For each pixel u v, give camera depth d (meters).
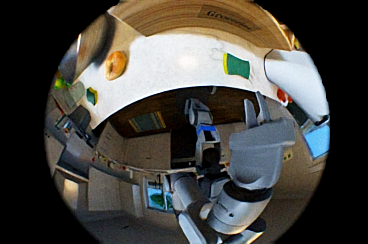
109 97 0.133
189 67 0.137
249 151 0.060
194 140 1.417
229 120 1.638
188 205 0.095
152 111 1.258
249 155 0.058
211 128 0.526
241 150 0.074
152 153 1.337
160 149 1.384
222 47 0.076
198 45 0.082
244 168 0.058
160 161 1.215
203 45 0.081
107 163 0.991
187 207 0.086
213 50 0.091
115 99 0.152
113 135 1.215
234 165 0.077
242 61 0.082
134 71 0.112
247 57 0.073
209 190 0.268
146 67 0.116
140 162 1.204
